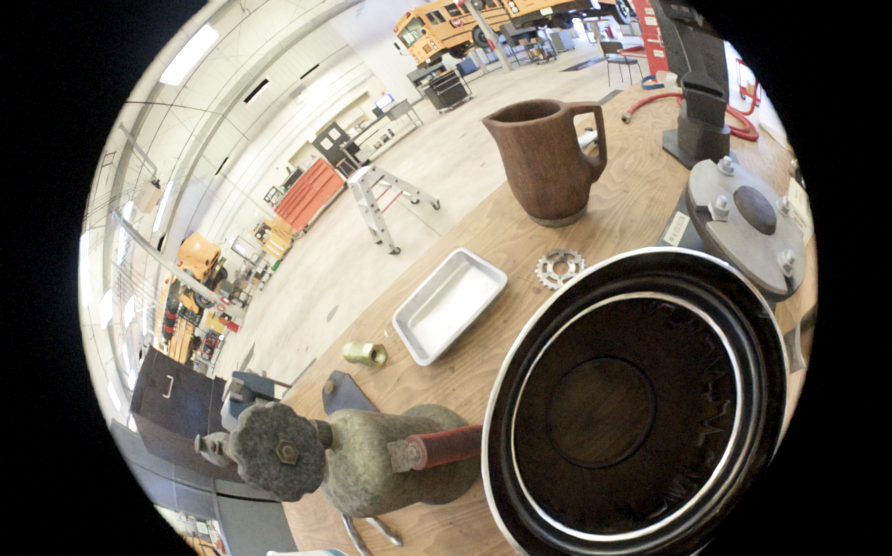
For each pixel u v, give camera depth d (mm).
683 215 190
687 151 210
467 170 2337
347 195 4684
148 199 1570
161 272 6226
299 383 455
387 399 310
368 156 5119
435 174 2698
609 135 356
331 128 4552
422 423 204
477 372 268
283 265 5031
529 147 217
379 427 149
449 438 128
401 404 294
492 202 427
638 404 150
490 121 229
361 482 111
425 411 246
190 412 503
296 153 9478
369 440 134
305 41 5103
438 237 1923
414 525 174
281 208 4391
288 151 8604
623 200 272
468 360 283
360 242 2746
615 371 183
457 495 174
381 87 8906
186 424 429
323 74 6980
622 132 340
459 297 342
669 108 285
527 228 347
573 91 2393
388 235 2004
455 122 3788
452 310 336
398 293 426
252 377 384
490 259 354
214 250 5898
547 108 226
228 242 8984
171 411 379
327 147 4809
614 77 2153
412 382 306
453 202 2106
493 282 324
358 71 7750
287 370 2205
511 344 265
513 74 4864
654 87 323
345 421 149
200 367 10602
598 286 73
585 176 237
